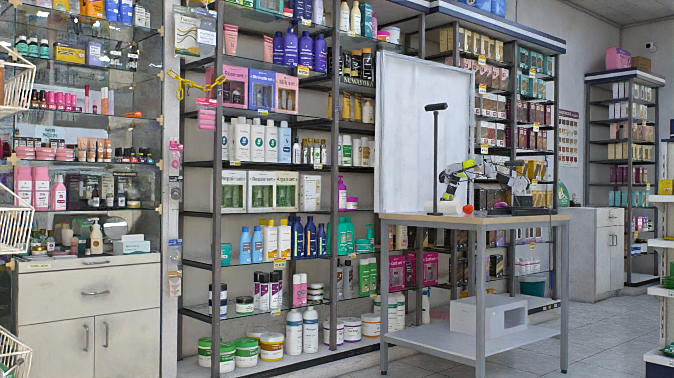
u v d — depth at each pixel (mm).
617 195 5878
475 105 4064
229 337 3250
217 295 2733
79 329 2387
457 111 3732
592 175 6203
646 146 6099
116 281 2487
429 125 3538
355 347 3290
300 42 3150
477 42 4093
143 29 2642
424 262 3798
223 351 2808
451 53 3891
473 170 3781
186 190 3072
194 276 3105
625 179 5822
